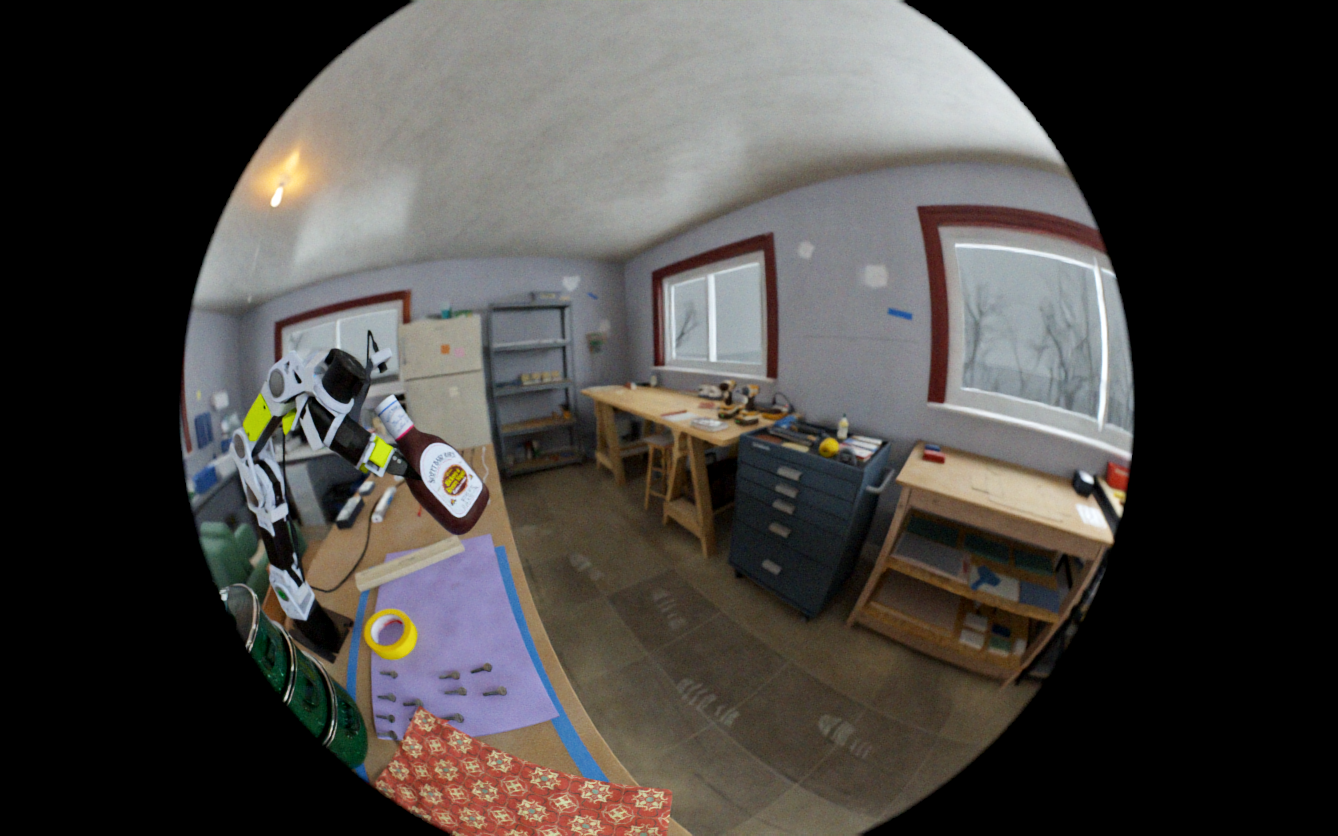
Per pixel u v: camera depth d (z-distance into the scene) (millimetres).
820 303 1556
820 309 1565
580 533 1964
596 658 965
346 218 847
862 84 395
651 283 3050
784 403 1914
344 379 209
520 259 2781
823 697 627
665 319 3029
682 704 731
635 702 745
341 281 1619
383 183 771
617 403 2286
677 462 1834
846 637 902
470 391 2088
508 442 3077
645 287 3161
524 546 1761
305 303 1351
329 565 324
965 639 435
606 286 3416
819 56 339
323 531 1241
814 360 1669
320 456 1329
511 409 3046
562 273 3085
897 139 629
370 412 1929
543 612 1213
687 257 2500
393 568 397
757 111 775
